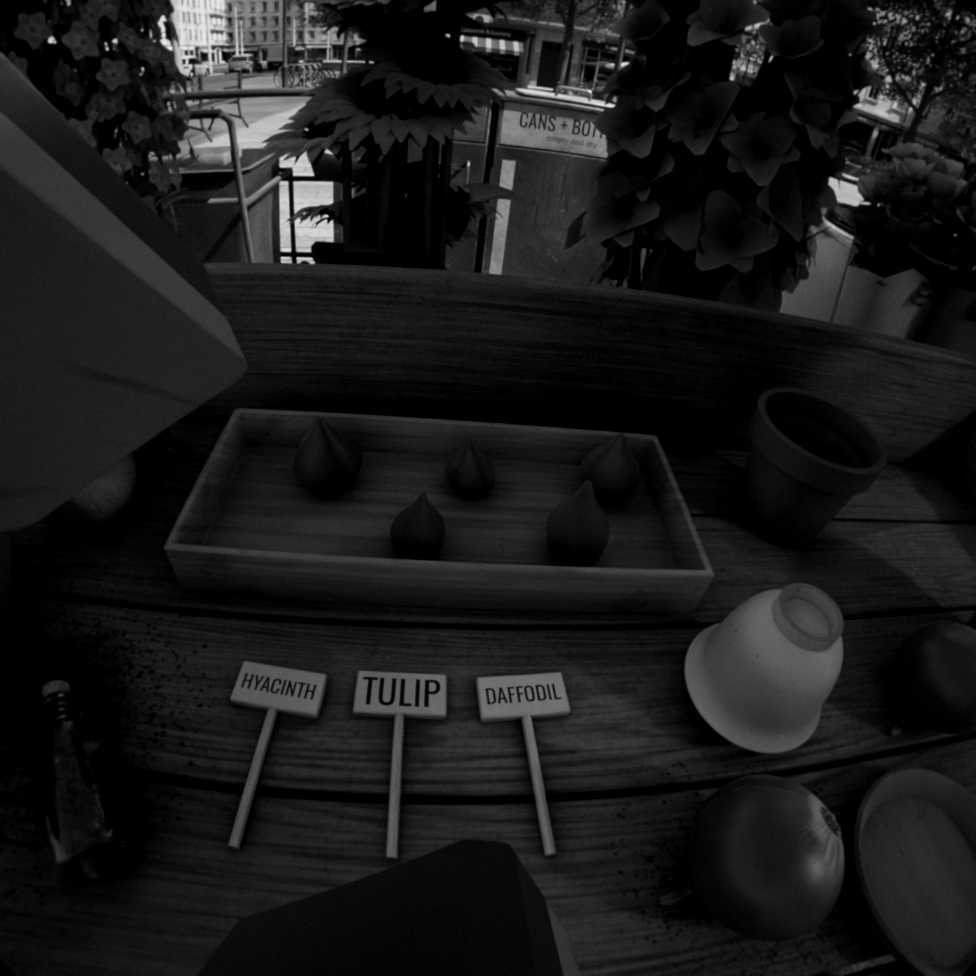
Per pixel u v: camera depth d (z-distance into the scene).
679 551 0.388
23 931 0.179
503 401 0.476
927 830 0.248
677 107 0.447
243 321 0.411
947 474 0.553
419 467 0.443
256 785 0.252
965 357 0.467
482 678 0.310
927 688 0.280
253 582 0.329
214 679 0.292
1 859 0.197
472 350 0.443
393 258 0.552
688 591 0.352
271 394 0.456
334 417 0.427
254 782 0.248
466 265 2.008
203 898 0.206
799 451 0.363
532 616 0.354
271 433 0.433
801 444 0.450
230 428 0.402
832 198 0.531
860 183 0.622
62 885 0.196
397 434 0.440
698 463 0.502
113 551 0.348
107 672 0.280
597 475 0.409
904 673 0.299
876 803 0.258
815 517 0.396
